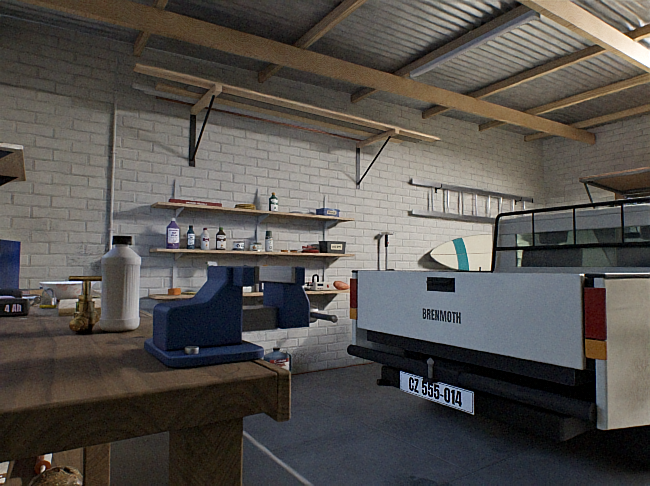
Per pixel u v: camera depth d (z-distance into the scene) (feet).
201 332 1.915
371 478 6.908
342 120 13.134
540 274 6.406
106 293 2.650
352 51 12.169
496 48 12.188
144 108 11.520
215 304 1.955
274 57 10.878
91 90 10.823
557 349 6.152
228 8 9.967
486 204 19.556
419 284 8.407
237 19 10.406
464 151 18.840
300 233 14.064
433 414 9.976
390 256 16.197
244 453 7.810
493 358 7.171
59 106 10.420
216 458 1.630
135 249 11.264
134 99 11.387
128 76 11.324
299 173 14.131
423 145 17.421
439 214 17.454
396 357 8.692
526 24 11.013
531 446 8.166
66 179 10.449
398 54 12.410
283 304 2.167
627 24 11.055
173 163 11.892
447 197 17.822
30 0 8.050
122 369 1.703
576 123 19.376
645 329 6.397
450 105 14.562
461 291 7.578
